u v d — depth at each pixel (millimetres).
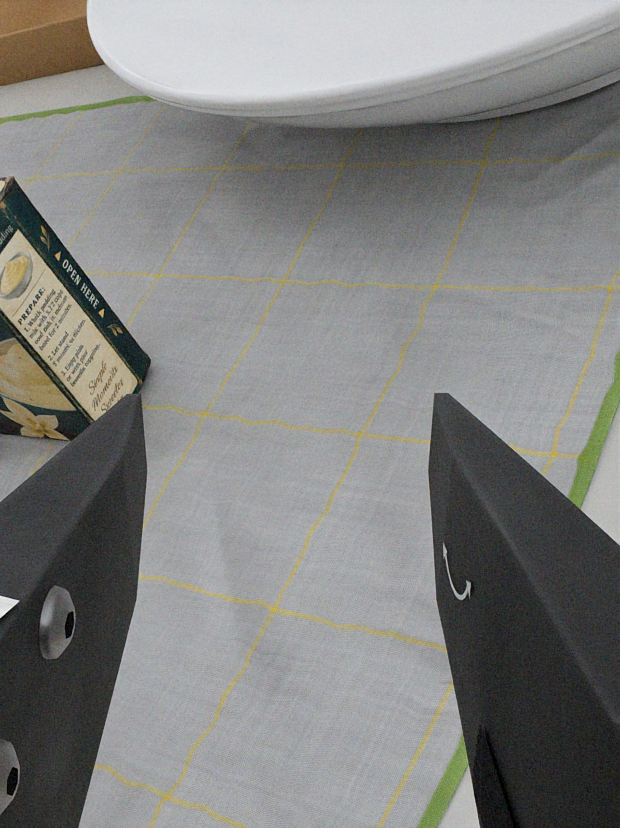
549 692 82
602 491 269
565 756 78
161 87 376
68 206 491
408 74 302
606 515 264
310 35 448
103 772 300
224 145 456
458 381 316
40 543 97
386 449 315
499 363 312
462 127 383
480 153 369
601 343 295
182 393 376
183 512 343
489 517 96
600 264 312
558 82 307
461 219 355
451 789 243
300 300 374
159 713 302
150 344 402
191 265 418
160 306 412
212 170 449
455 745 250
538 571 86
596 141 342
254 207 419
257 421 349
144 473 128
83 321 364
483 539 98
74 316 361
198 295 404
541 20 372
